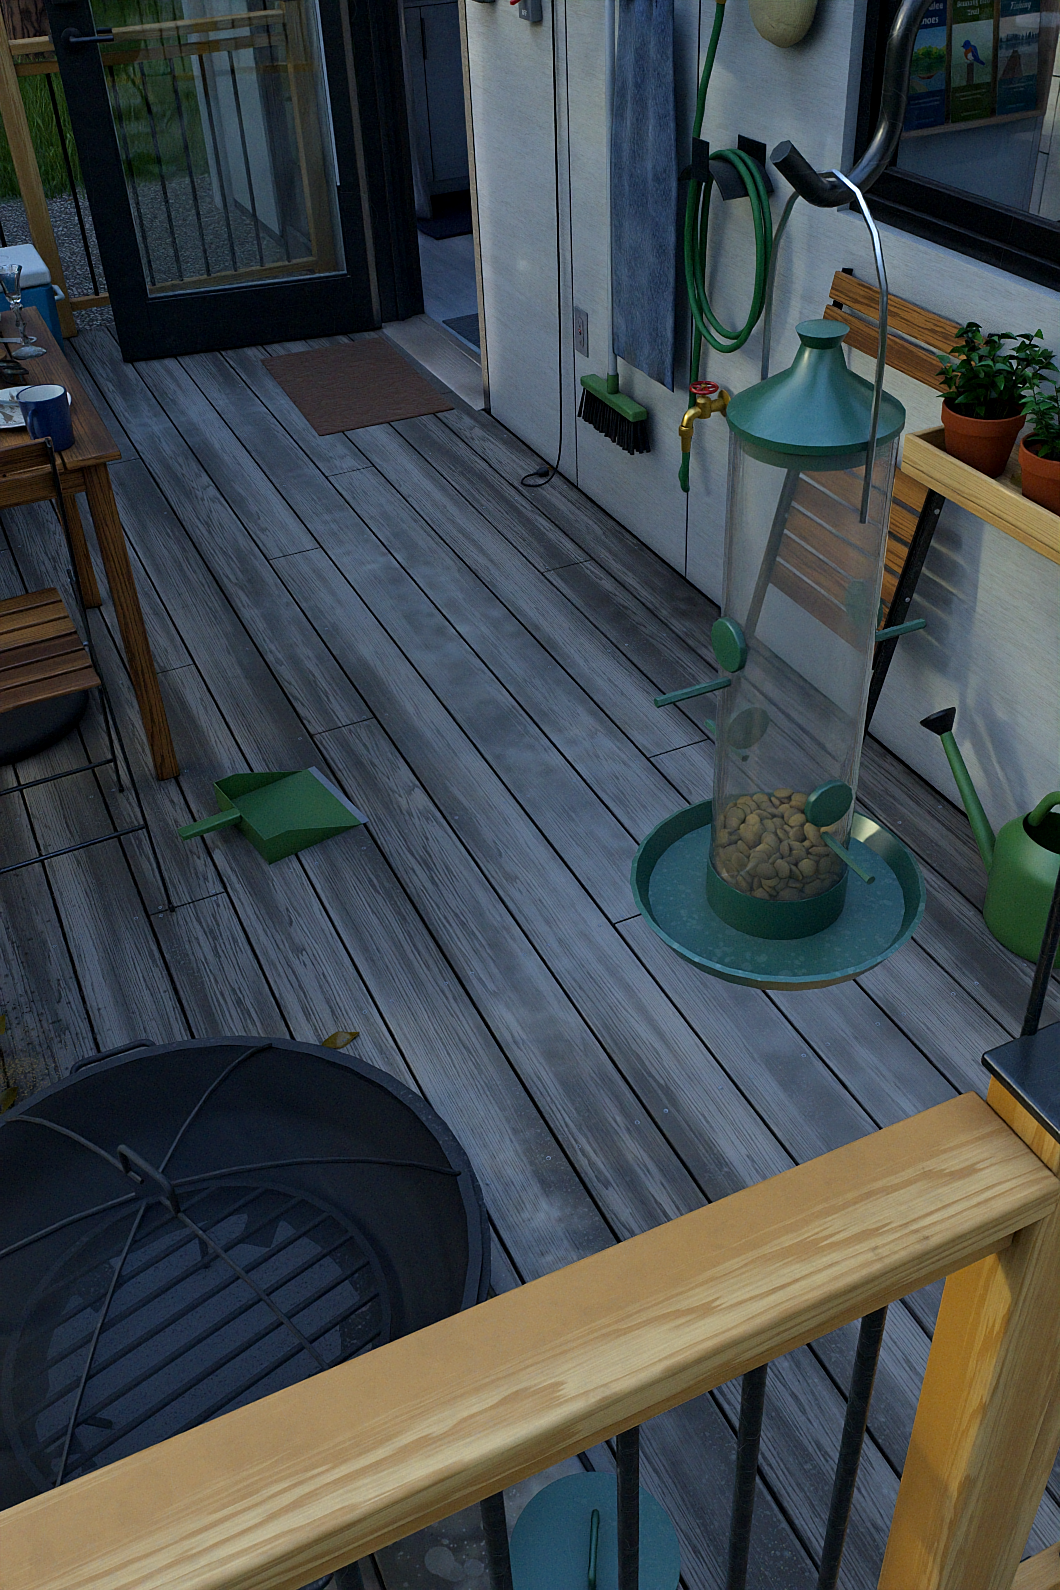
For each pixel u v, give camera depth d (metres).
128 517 3.925
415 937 2.515
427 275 5.535
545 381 3.953
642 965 2.451
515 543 3.703
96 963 2.497
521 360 4.065
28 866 2.722
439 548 3.698
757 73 2.660
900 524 2.510
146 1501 0.771
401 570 3.611
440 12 6.043
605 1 2.983
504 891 2.604
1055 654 2.369
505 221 3.891
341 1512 0.762
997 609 2.471
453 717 3.074
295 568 3.644
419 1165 1.554
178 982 2.451
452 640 3.325
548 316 3.813
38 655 2.480
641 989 2.389
